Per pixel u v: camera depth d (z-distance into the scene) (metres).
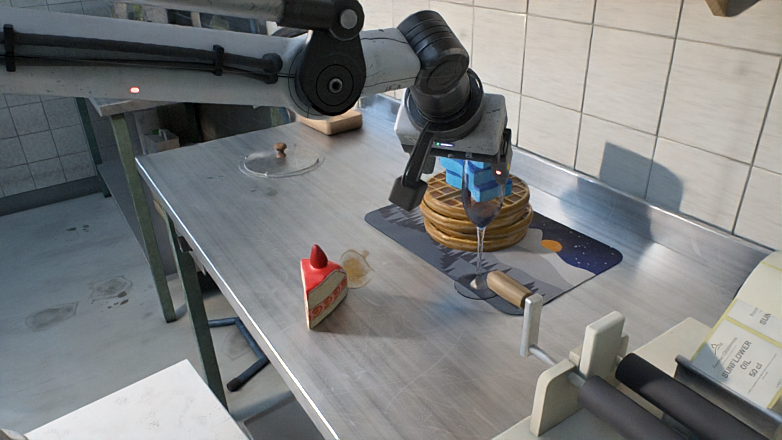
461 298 0.809
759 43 0.745
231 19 2.422
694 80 0.834
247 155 1.314
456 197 0.922
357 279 0.858
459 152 0.540
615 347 0.553
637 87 0.916
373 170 1.223
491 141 0.503
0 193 2.978
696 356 0.536
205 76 0.337
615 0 0.904
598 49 0.957
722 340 0.529
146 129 2.985
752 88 0.769
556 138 1.093
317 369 0.690
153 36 0.319
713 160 0.844
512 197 0.918
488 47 1.177
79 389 1.869
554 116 1.082
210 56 0.327
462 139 0.511
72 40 0.290
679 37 0.835
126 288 2.386
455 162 0.933
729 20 0.768
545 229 0.972
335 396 0.650
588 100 1.005
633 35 0.896
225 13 0.300
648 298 0.796
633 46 0.901
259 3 0.304
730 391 0.506
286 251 0.936
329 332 0.751
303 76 0.348
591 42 0.969
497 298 0.803
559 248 0.917
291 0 0.312
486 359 0.697
